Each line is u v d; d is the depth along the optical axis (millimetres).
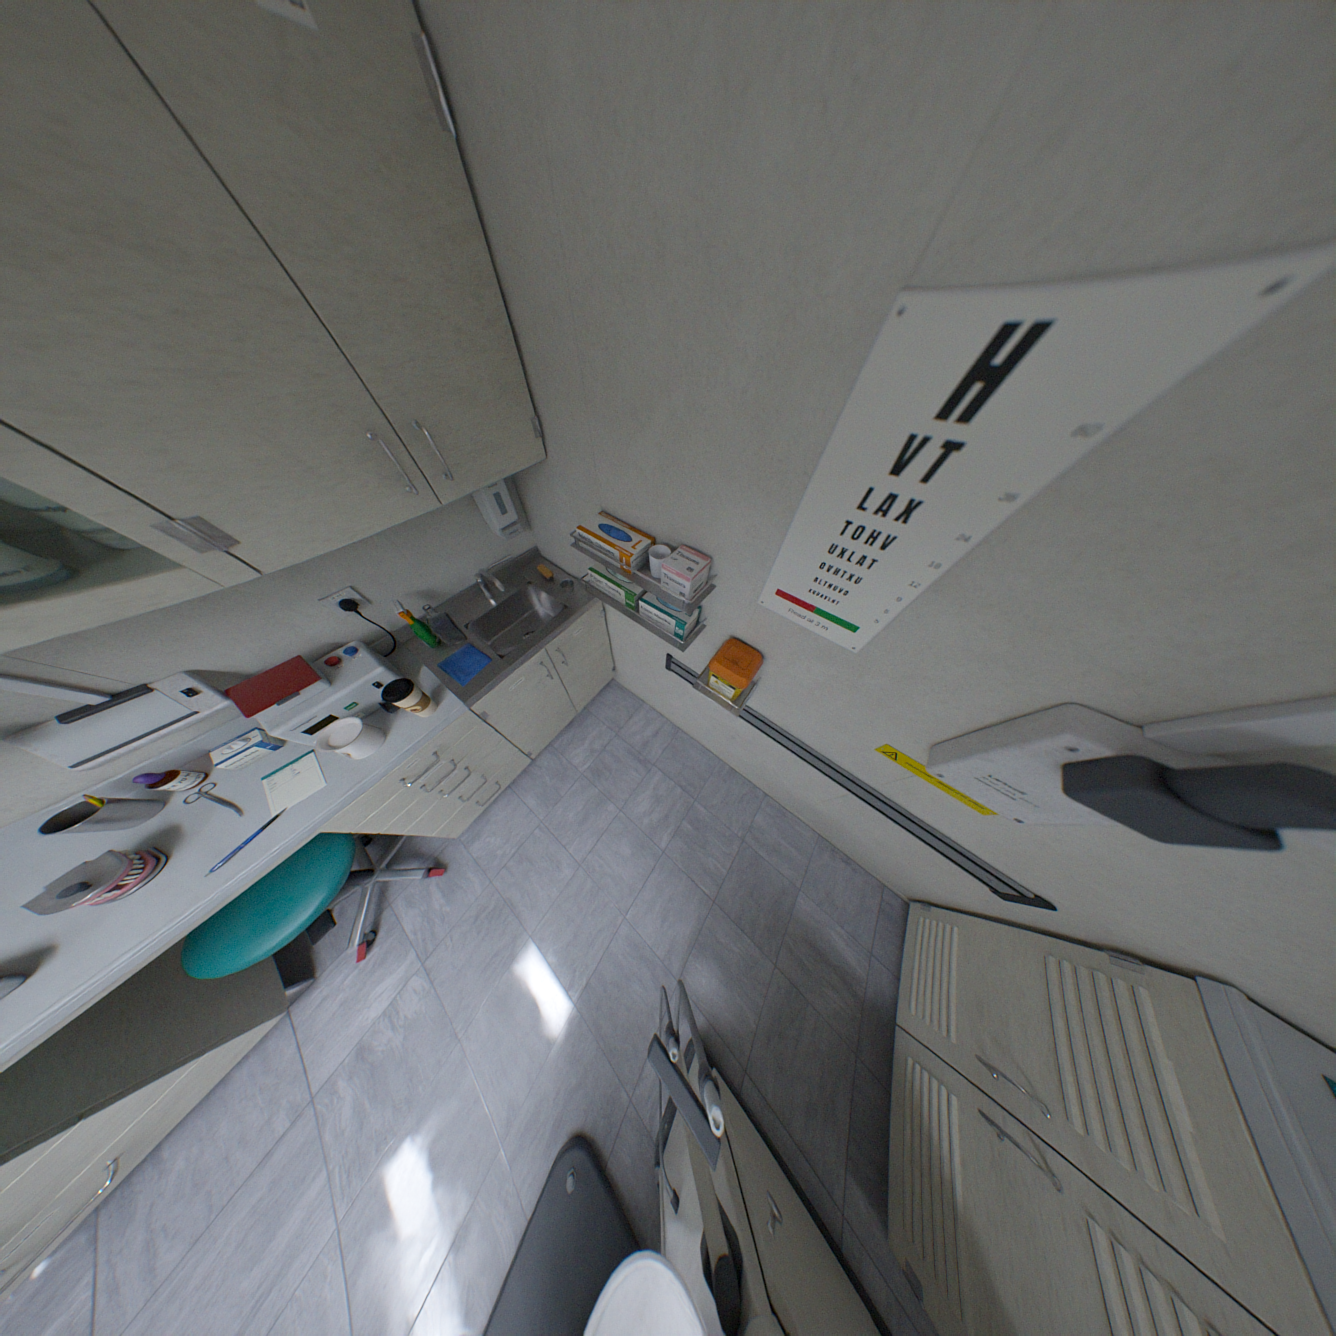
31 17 447
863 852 1485
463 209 667
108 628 810
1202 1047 794
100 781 940
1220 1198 737
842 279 435
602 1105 1211
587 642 1557
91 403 517
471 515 1229
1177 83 317
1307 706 465
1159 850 690
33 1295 1169
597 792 1749
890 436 488
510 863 1566
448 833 1458
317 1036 1315
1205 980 821
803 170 414
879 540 583
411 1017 1319
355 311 617
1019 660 588
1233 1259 719
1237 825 471
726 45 413
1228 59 310
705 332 554
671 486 801
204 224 516
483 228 707
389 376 676
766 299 486
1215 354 355
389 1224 1140
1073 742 552
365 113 570
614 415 773
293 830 903
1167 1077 804
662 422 704
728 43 411
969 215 373
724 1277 674
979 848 982
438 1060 1267
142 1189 1215
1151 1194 782
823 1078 1254
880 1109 1235
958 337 408
